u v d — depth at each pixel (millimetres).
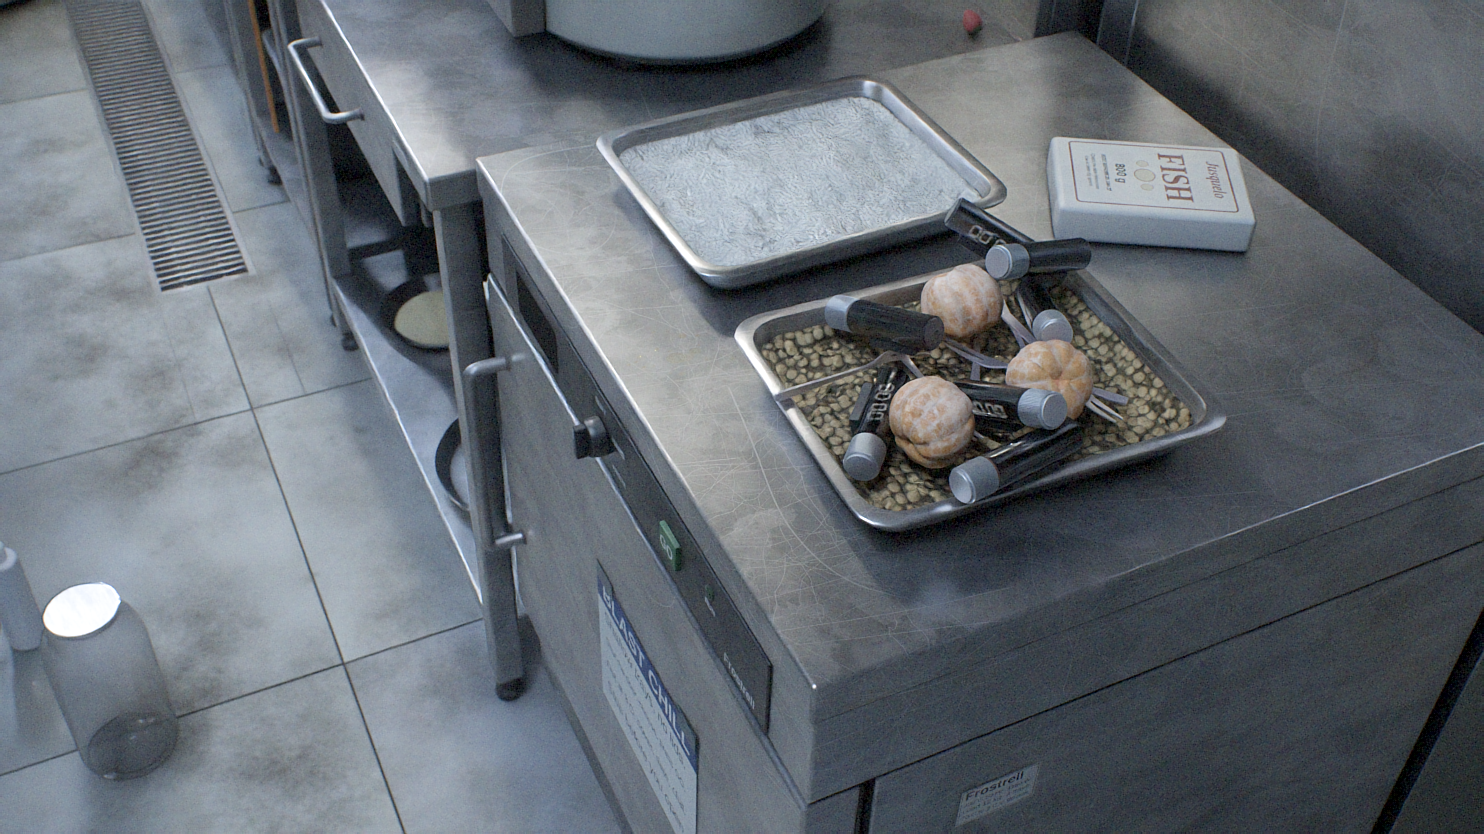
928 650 1066
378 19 1798
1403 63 1400
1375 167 1462
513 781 2030
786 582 1106
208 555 2319
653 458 1231
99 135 3200
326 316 2765
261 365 2657
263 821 1975
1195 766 1374
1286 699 1372
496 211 1495
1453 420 1263
